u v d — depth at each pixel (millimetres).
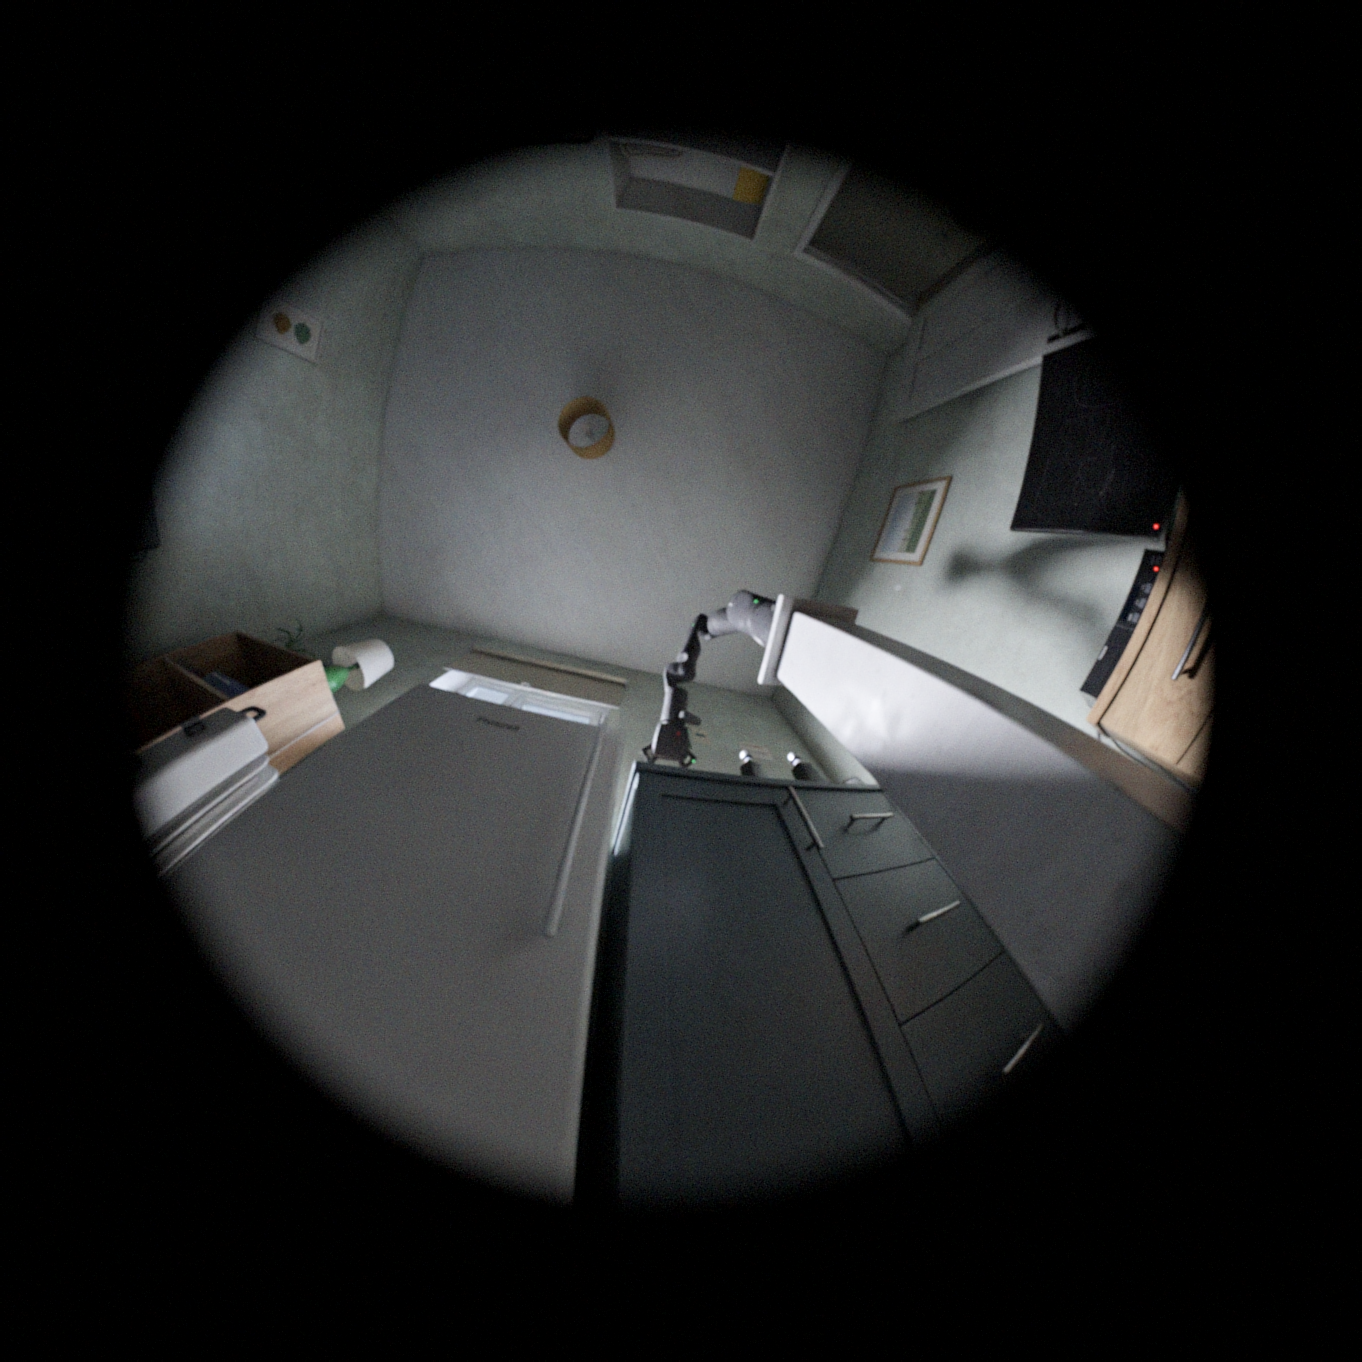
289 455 654
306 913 97
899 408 965
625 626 2003
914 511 1044
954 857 98
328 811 179
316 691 608
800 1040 168
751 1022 190
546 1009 125
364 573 1497
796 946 284
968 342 481
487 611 1887
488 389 1185
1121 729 167
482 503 1537
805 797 603
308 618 1107
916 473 1018
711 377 1255
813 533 1730
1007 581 614
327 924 102
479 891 192
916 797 135
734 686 2271
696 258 795
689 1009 201
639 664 2146
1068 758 55
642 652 2101
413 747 310
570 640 2031
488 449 1377
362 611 1566
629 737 1341
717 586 1896
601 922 554
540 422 1337
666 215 457
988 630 687
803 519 1686
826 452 1466
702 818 496
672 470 1537
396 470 1330
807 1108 97
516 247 680
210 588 466
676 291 957
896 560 1163
